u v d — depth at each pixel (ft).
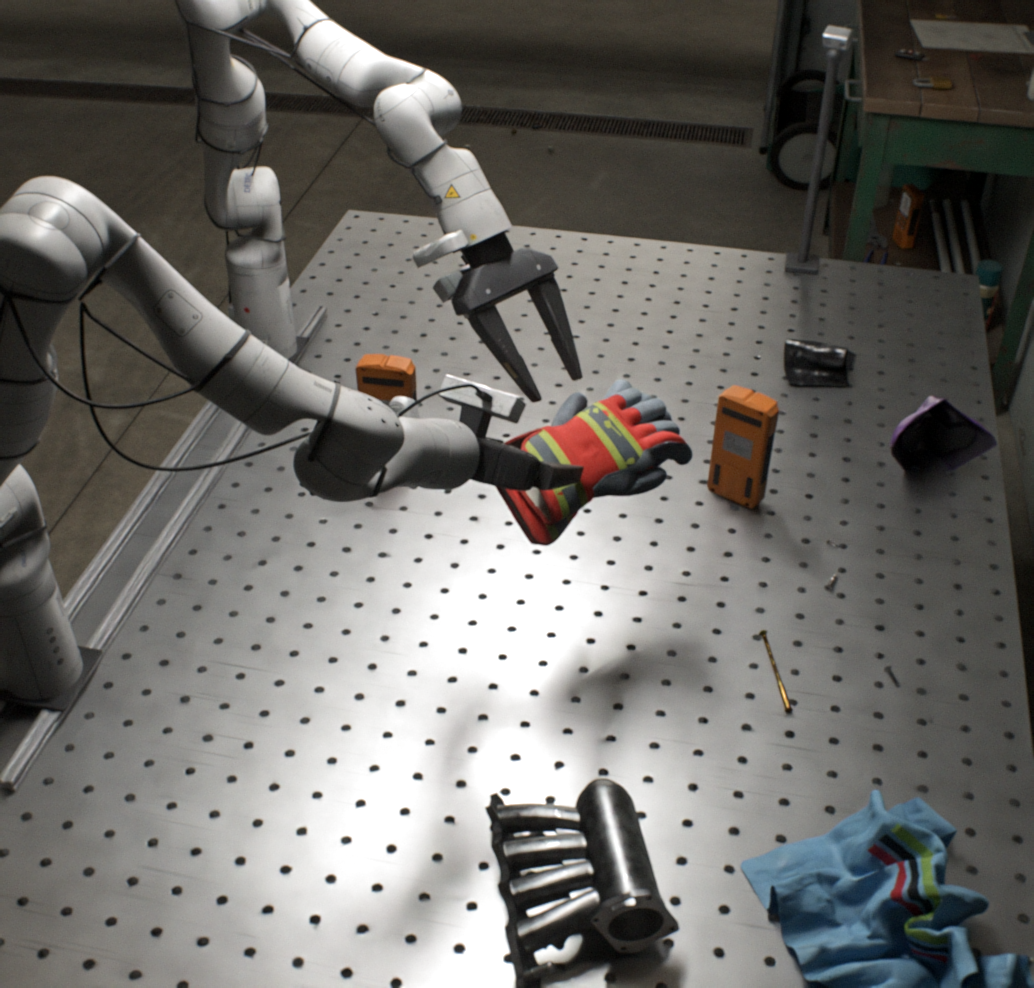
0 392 3.671
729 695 5.051
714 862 4.438
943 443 6.188
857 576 5.595
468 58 17.496
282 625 5.357
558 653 5.232
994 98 9.214
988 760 4.785
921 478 6.142
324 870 4.412
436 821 4.577
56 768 4.755
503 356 4.842
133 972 4.110
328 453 3.694
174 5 19.458
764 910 4.285
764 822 4.571
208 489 6.031
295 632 5.325
